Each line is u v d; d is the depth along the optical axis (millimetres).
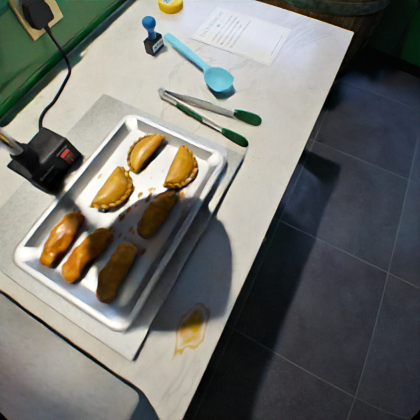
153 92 483
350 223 1223
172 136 407
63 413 187
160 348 314
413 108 1510
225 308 332
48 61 491
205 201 380
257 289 1106
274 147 432
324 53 524
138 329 312
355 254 1164
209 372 985
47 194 386
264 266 1144
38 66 478
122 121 417
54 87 490
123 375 303
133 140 419
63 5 463
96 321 316
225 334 1037
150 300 325
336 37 545
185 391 297
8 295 339
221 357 1005
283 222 1227
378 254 1164
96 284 329
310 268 1140
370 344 1019
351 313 1066
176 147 413
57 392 208
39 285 333
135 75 501
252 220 380
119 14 580
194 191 382
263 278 1124
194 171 385
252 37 543
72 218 345
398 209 1251
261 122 433
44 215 352
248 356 1006
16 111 467
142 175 393
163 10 573
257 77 497
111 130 409
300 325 1049
